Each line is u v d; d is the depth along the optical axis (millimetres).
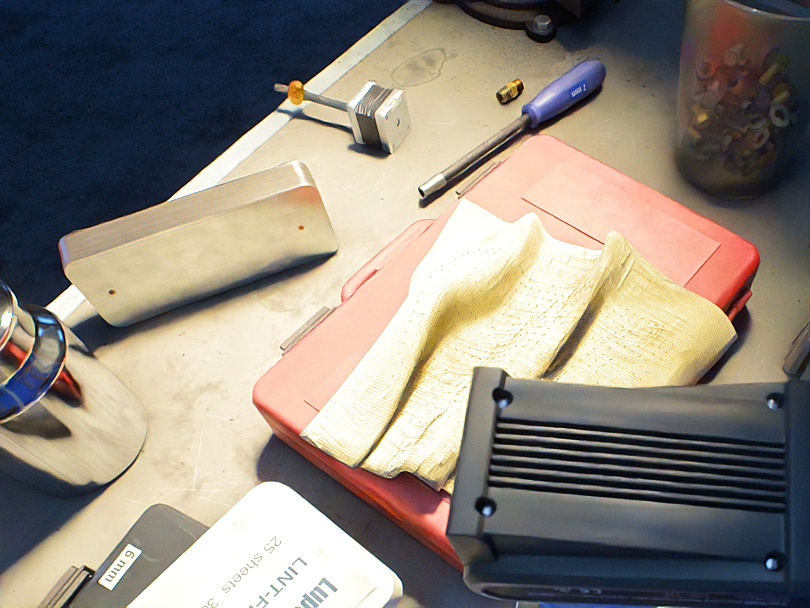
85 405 462
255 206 535
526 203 561
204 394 550
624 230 551
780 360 581
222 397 549
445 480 449
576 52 732
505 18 735
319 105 687
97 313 578
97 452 488
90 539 499
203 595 402
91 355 475
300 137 668
